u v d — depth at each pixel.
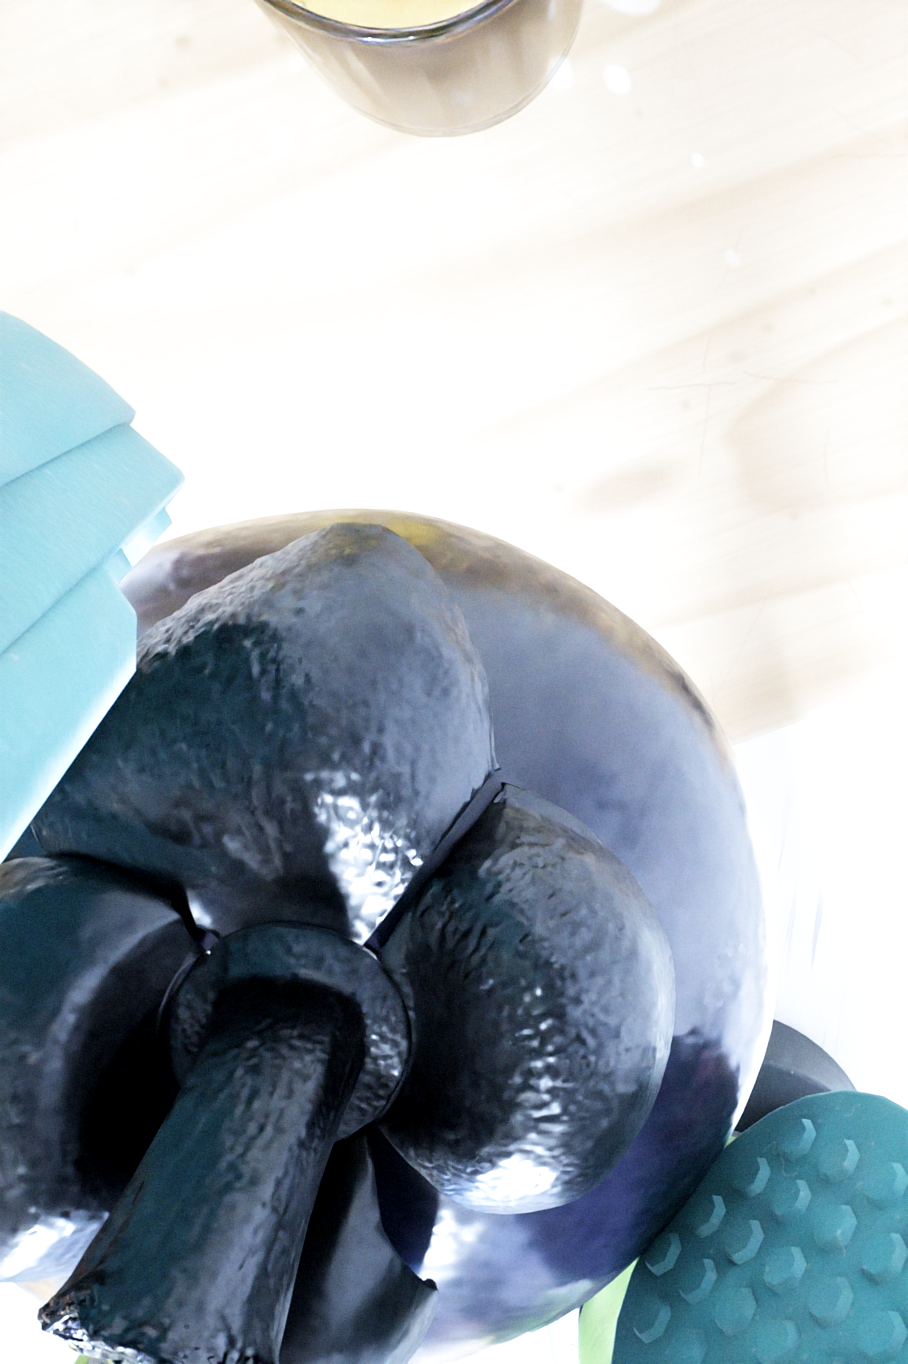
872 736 0.511
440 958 0.063
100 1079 0.061
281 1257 0.054
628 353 0.340
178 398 0.338
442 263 0.331
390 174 0.324
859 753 0.513
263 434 0.342
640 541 0.356
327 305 0.333
